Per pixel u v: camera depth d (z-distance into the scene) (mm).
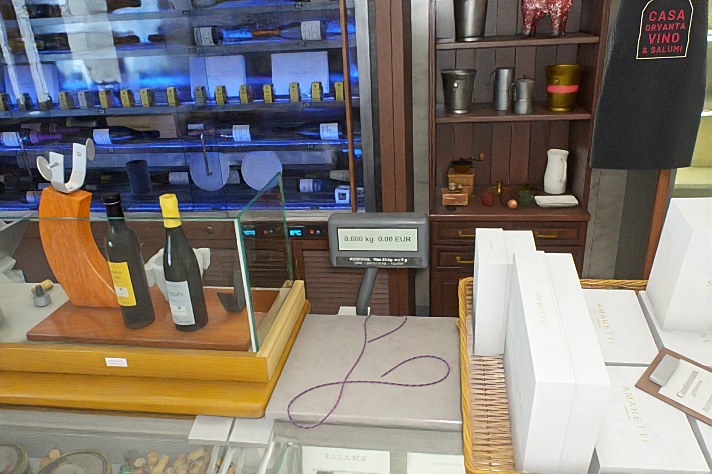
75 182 1174
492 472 753
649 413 802
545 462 751
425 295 3271
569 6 2295
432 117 2474
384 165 2328
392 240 1209
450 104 2536
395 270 2511
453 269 2687
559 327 732
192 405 1012
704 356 877
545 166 2862
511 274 919
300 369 1097
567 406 682
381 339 1179
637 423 790
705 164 2711
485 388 976
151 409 1028
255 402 999
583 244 2568
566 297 781
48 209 1157
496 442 885
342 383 1049
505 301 953
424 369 1075
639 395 828
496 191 2826
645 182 2581
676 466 733
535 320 746
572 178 2719
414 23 2703
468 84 2485
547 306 766
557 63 2664
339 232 1220
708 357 874
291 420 968
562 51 2641
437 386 1026
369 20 2127
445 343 1152
